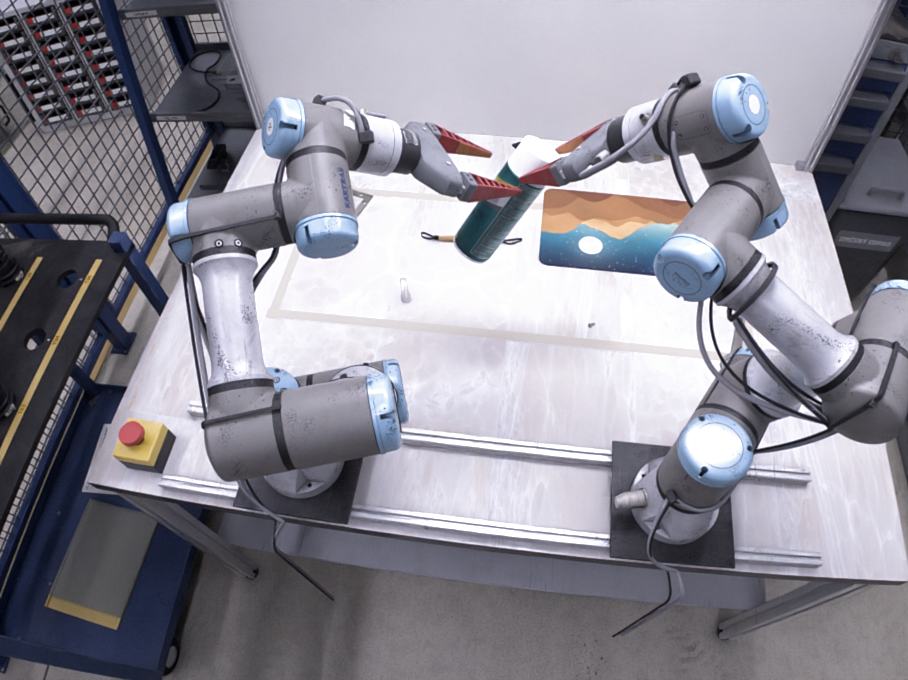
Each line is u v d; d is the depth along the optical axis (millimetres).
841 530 856
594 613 1498
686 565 841
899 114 2607
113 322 1889
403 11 1139
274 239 574
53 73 2473
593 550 859
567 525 880
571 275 1137
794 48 1074
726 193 541
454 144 760
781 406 555
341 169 583
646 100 1233
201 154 2367
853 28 1013
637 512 839
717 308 1088
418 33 1176
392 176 1300
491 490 913
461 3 1111
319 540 1389
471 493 911
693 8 1048
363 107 1349
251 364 545
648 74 1181
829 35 1036
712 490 698
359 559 1364
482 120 1339
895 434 499
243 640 1475
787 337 520
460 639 1473
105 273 1082
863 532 852
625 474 893
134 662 1309
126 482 928
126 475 935
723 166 554
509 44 1172
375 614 1510
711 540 834
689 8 1050
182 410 999
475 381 1017
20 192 1439
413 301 1112
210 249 549
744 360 751
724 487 690
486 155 798
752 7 1024
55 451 1658
